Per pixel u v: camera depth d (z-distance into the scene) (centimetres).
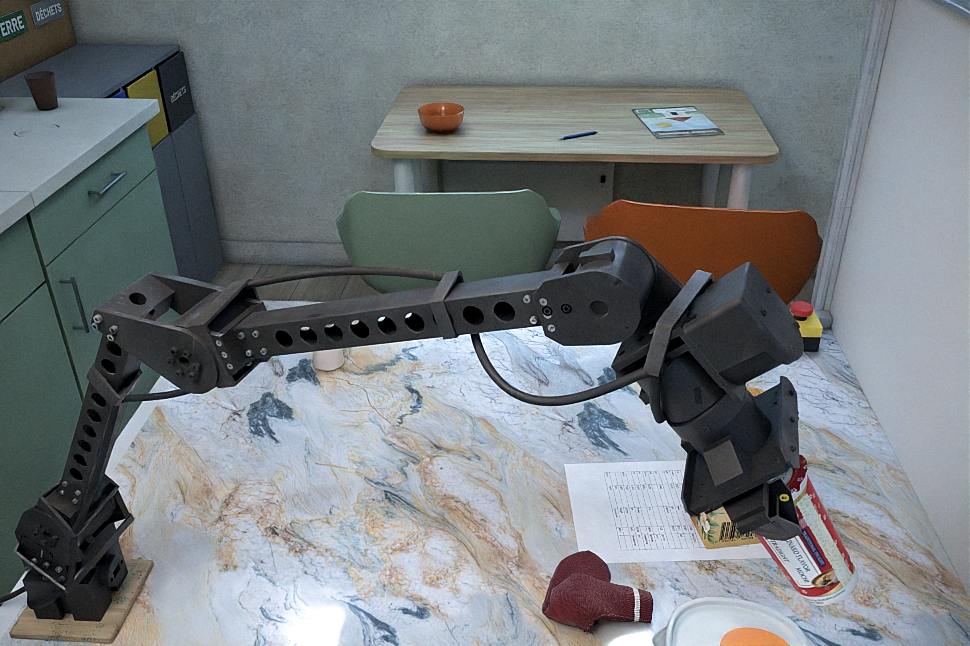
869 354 151.3
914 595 114.5
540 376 159.0
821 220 335.2
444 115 278.0
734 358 61.2
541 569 119.1
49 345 206.0
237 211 352.3
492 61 314.5
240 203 350.4
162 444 143.3
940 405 123.7
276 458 139.9
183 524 127.3
